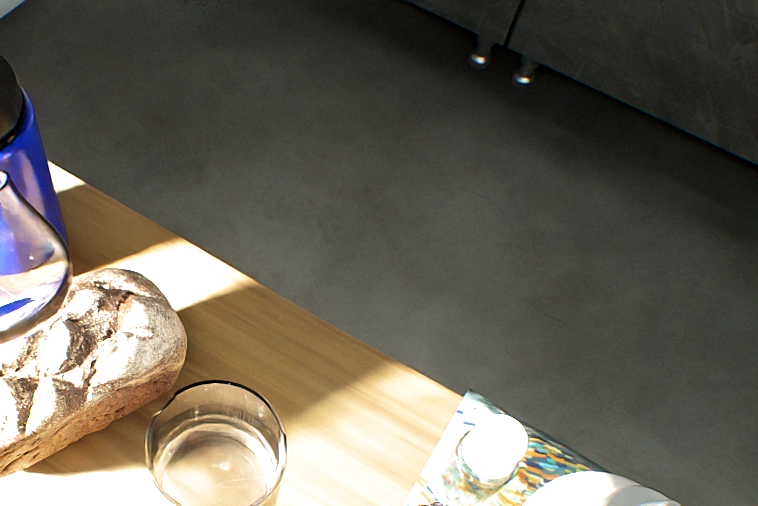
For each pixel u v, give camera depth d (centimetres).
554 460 71.0
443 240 185.9
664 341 177.7
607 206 187.9
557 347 177.6
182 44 203.6
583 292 181.5
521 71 195.0
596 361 176.5
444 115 196.1
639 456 170.0
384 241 186.1
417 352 177.8
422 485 70.9
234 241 186.7
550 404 173.8
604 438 171.3
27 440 64.2
